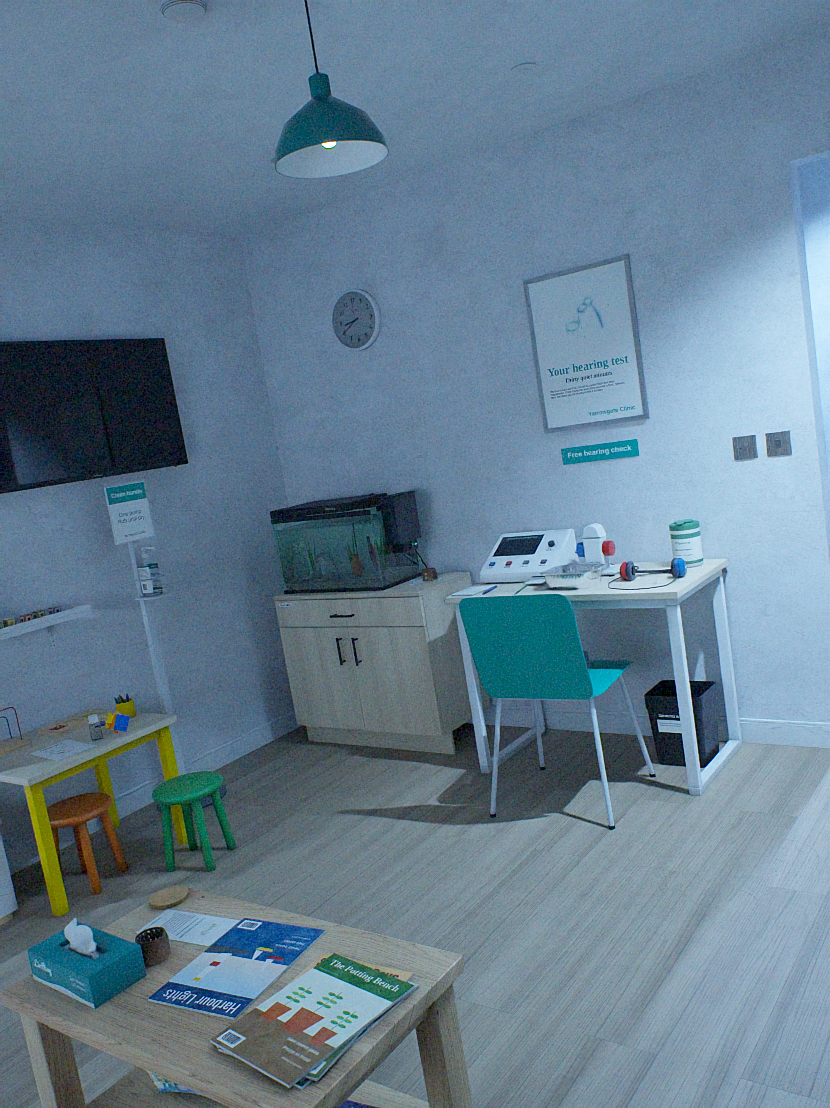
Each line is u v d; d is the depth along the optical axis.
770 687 3.585
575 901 2.705
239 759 4.462
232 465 4.566
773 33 3.026
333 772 4.081
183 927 1.993
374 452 4.464
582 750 3.866
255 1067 1.483
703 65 3.223
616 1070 2.001
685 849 2.904
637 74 3.206
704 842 2.929
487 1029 2.204
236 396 4.610
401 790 3.752
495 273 3.905
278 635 4.758
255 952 1.839
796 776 3.293
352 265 4.319
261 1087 1.452
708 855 2.844
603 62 3.038
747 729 3.656
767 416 3.391
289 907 2.944
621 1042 2.085
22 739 3.459
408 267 4.146
